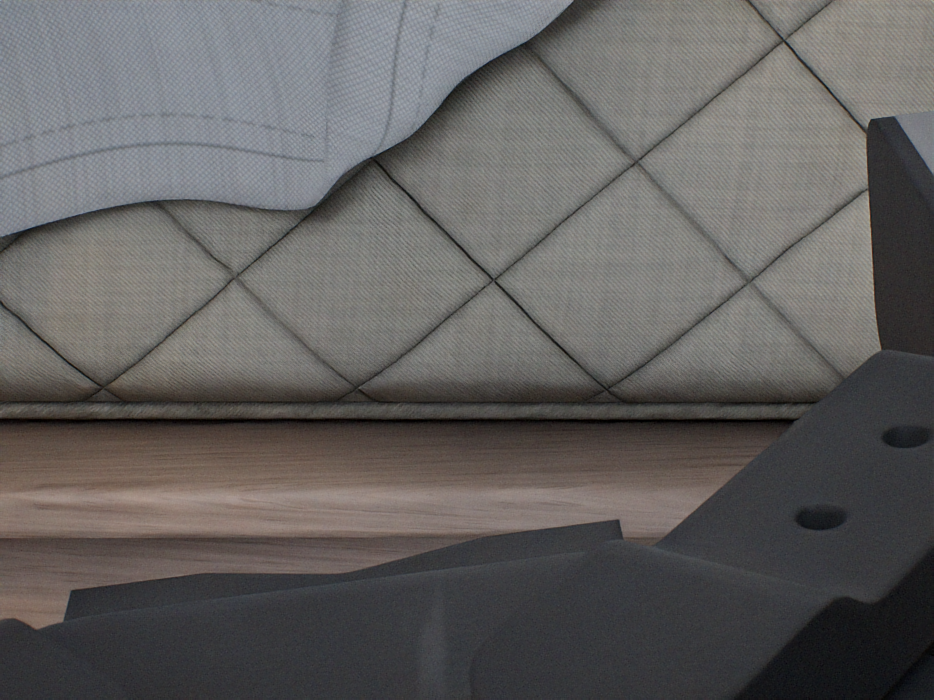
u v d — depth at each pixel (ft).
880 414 0.380
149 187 1.918
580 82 1.928
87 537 1.987
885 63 1.924
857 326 2.019
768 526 0.350
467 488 1.991
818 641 0.312
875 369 0.396
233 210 1.953
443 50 1.840
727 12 1.907
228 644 0.377
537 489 1.992
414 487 1.989
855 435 0.374
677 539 0.350
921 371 0.393
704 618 0.313
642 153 1.954
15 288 1.978
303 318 1.999
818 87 1.936
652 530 2.002
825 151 1.956
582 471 2.022
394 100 1.857
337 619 0.380
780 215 1.976
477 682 0.305
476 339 2.013
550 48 1.914
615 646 0.309
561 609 0.320
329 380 2.036
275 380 2.033
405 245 1.973
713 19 1.906
